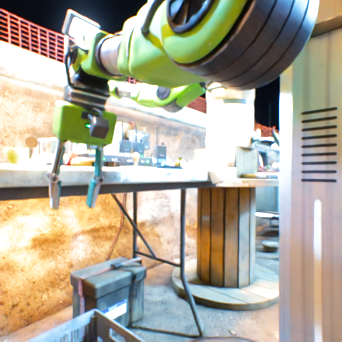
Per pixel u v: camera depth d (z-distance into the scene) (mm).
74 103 414
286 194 340
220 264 1465
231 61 164
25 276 1293
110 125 448
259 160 2897
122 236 1891
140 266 1209
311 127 312
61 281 1390
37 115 1645
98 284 1014
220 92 1500
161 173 798
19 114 1563
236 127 1478
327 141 300
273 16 147
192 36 160
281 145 355
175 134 2809
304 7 158
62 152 431
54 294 1312
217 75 181
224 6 140
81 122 416
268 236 2852
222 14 142
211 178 1009
